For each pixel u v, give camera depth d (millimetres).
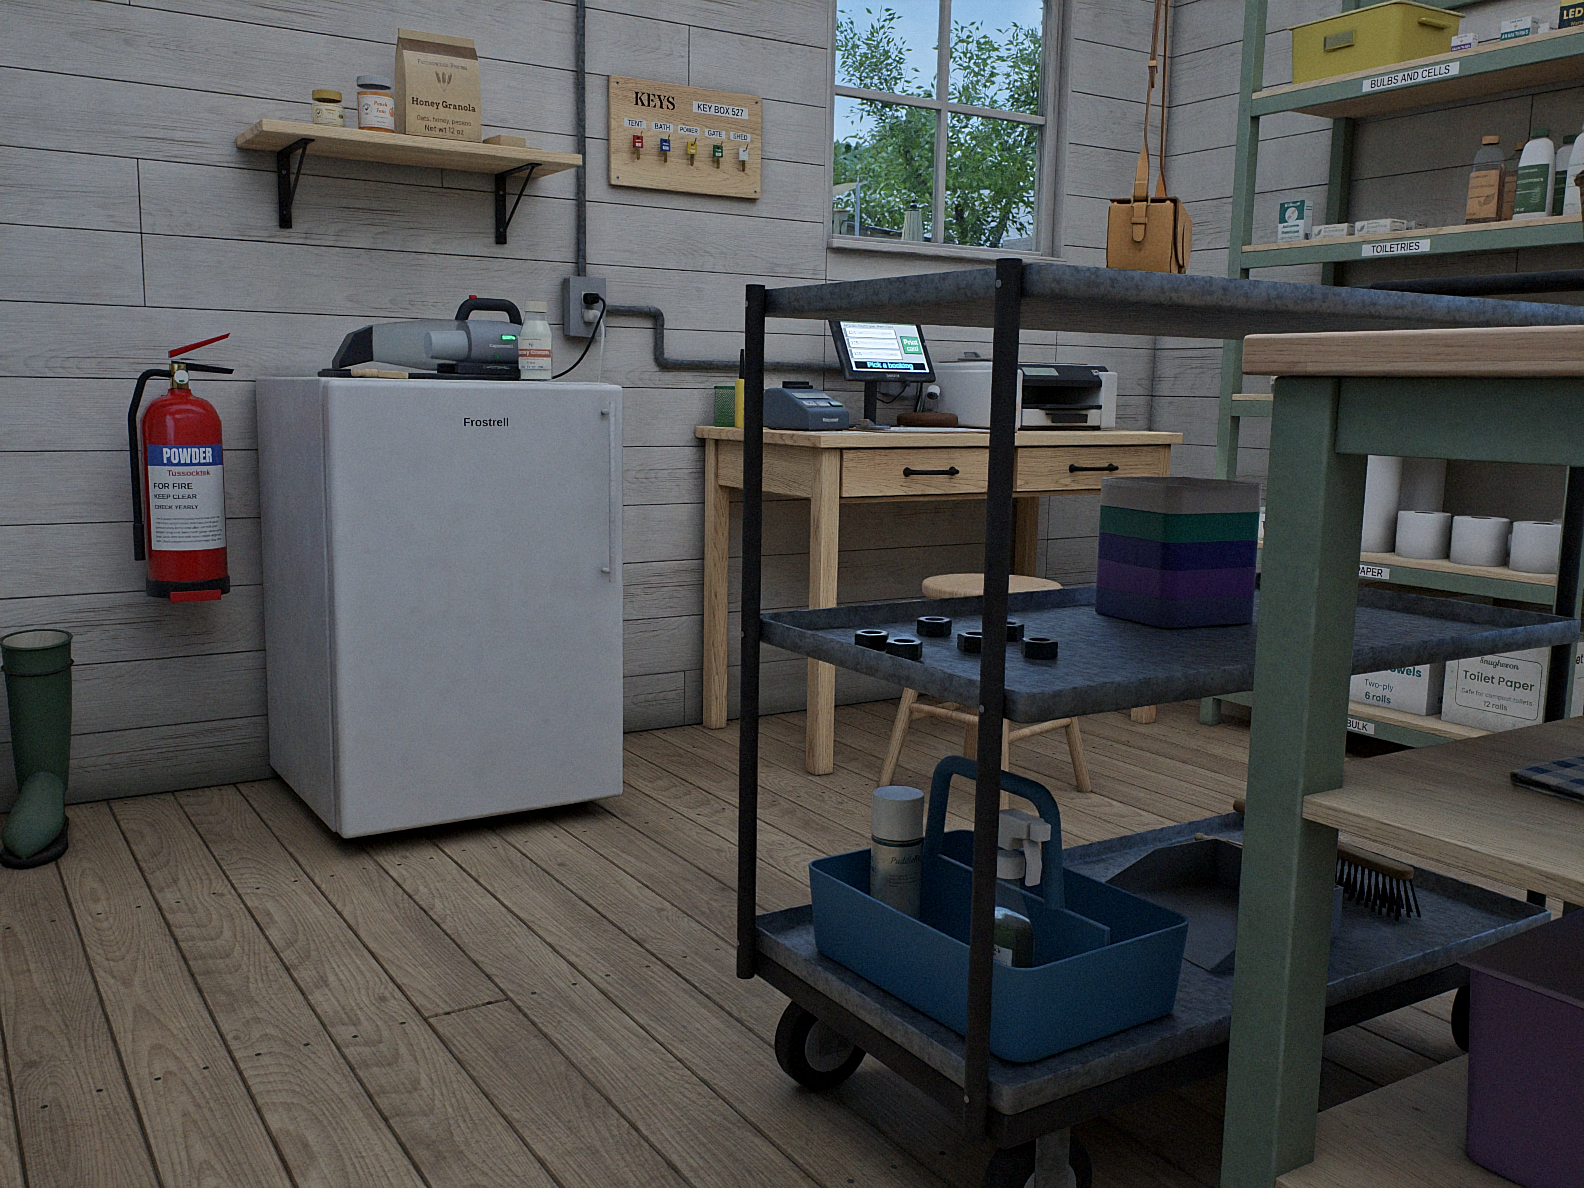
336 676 2429
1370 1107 1405
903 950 1490
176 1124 1598
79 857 2475
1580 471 1691
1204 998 1534
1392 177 3510
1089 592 1907
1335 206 3605
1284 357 1184
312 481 2484
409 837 2612
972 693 1281
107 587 2758
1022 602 1844
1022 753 3293
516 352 2775
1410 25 3150
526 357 2682
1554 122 3165
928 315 1483
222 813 2737
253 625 2915
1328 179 3665
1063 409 3524
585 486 2620
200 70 2724
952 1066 1342
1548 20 3163
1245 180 3403
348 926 2190
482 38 3007
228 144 2768
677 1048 1799
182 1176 1495
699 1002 1934
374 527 2419
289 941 2121
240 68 2762
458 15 2974
